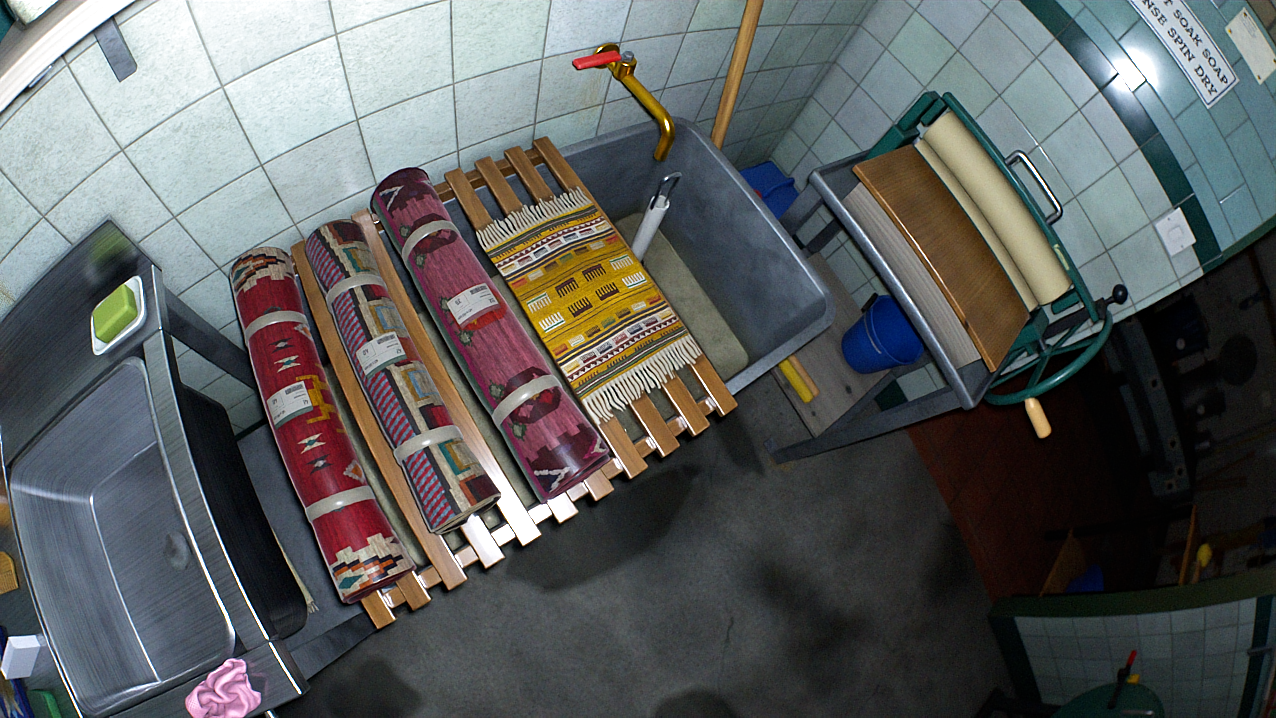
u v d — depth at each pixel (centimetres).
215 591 37.2
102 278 39.4
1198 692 43.4
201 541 38.2
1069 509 177.8
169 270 50.4
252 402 96.4
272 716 34.5
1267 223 25.4
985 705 132.3
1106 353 231.9
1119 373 222.2
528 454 56.2
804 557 141.1
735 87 86.3
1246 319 125.3
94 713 23.3
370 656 105.5
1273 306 95.8
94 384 38.7
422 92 58.2
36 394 34.1
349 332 55.7
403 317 65.9
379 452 59.2
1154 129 46.3
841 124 123.0
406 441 53.0
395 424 53.4
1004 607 143.1
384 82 52.4
